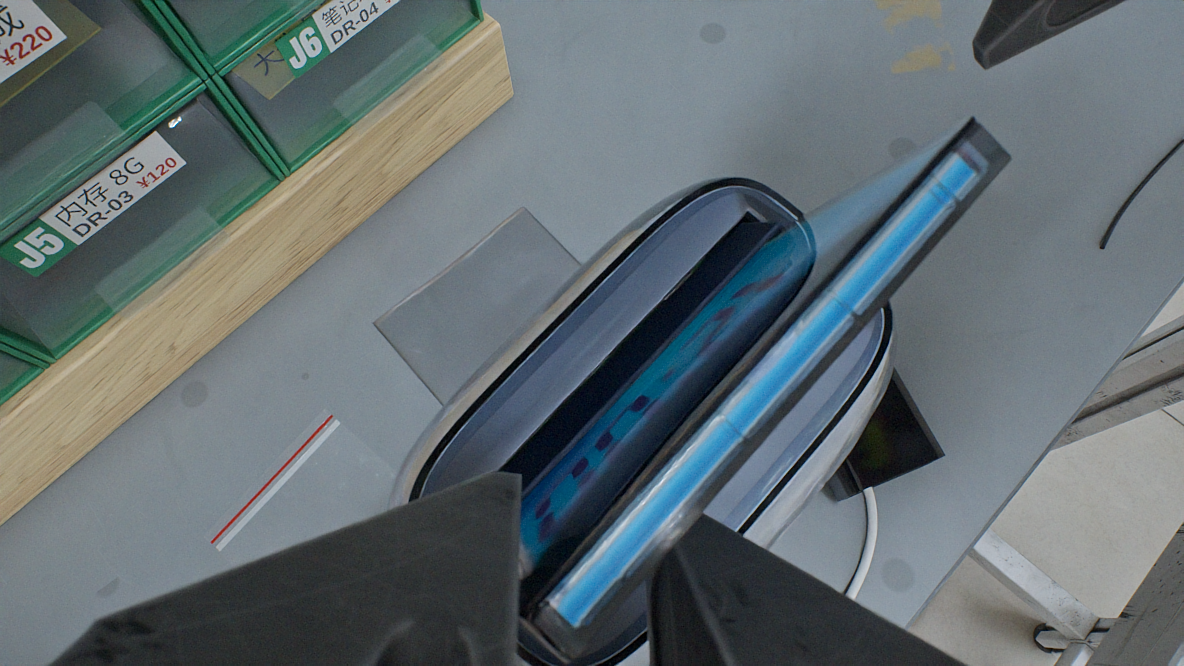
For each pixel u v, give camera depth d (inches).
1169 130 14.16
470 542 3.17
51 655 11.67
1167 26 14.99
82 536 12.29
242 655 2.16
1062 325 12.91
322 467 12.51
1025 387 12.56
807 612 3.09
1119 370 21.72
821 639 2.88
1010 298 13.12
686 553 3.47
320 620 2.40
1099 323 12.90
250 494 12.42
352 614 2.47
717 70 15.03
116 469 12.65
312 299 13.61
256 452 12.66
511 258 13.67
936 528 11.83
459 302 13.44
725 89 14.87
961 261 13.40
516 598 2.77
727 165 14.26
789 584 3.33
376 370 13.09
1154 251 13.32
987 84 14.68
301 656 2.20
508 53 15.37
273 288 13.42
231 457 12.65
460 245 13.88
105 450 12.77
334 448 12.64
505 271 13.60
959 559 11.68
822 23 15.34
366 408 12.86
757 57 15.11
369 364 13.14
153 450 12.74
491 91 14.29
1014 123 14.35
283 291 13.69
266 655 2.18
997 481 12.05
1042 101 14.49
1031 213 13.67
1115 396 22.99
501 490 3.86
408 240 13.96
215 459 12.65
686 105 14.77
